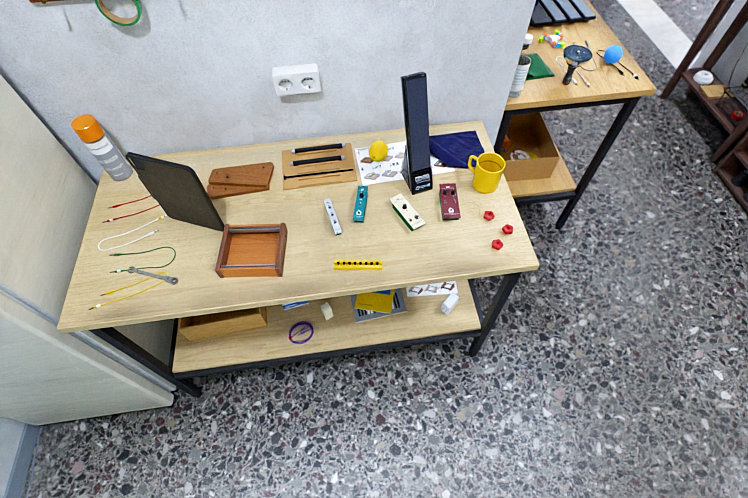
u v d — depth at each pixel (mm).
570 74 1485
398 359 1865
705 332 1923
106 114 1221
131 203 1241
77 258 1139
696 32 3221
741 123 2273
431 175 1225
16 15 975
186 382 1648
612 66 1582
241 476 1621
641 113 2728
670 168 2468
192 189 1037
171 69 1137
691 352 1873
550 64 1591
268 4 1035
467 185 1270
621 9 3403
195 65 1137
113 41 1054
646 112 2733
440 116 1408
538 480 1608
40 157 1129
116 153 1228
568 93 1499
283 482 1610
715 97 2490
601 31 1708
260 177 1261
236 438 1694
